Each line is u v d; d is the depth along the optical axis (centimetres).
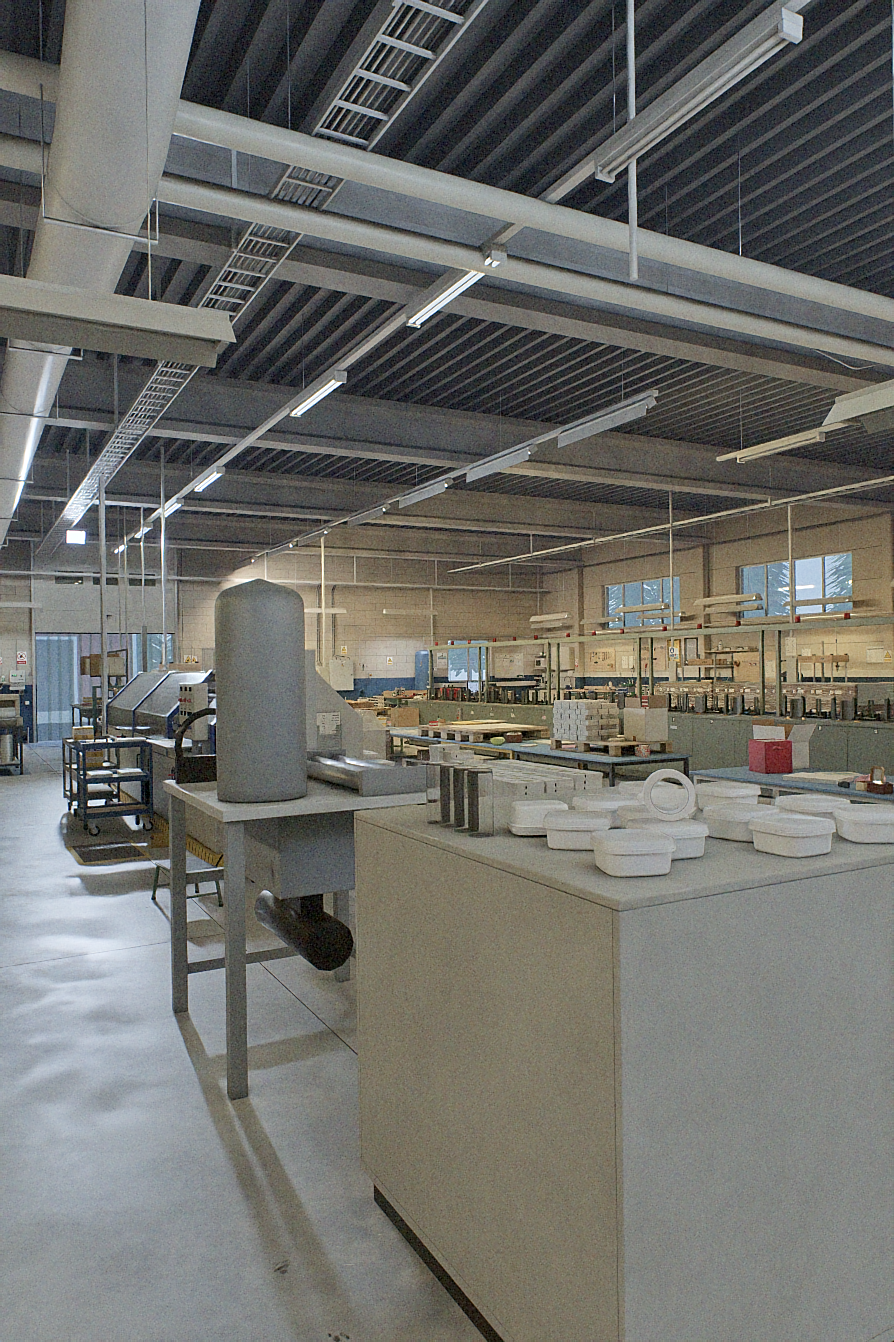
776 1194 173.1
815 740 961.1
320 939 356.4
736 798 243.0
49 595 2051.9
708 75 408.2
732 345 818.7
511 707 1484.1
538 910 177.1
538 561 2447.6
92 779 841.5
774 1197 172.9
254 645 332.6
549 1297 175.7
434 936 216.1
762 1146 171.4
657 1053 159.3
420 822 237.9
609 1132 158.7
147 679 1124.9
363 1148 256.2
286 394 1117.8
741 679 1647.9
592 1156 163.1
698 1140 163.8
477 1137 199.4
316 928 355.6
